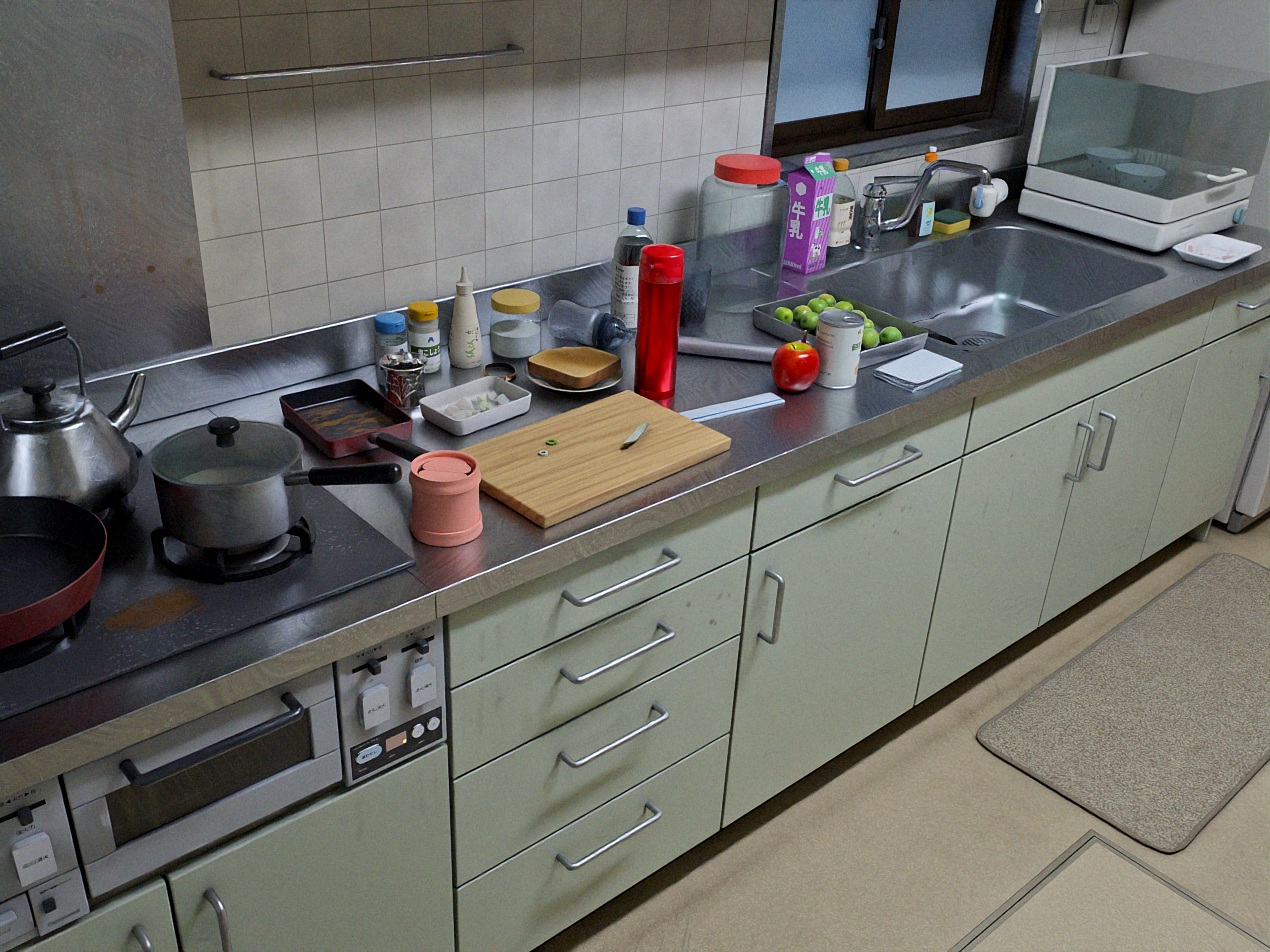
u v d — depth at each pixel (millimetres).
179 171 1693
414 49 1858
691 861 2220
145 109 1631
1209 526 3306
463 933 1763
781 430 1867
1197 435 2927
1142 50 3162
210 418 1814
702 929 2085
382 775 1527
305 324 1918
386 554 1492
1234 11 2968
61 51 1536
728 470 1740
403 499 1629
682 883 2173
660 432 1797
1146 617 2974
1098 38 3116
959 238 2814
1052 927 2124
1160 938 2113
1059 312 2881
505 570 1501
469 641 1534
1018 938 2099
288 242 1844
